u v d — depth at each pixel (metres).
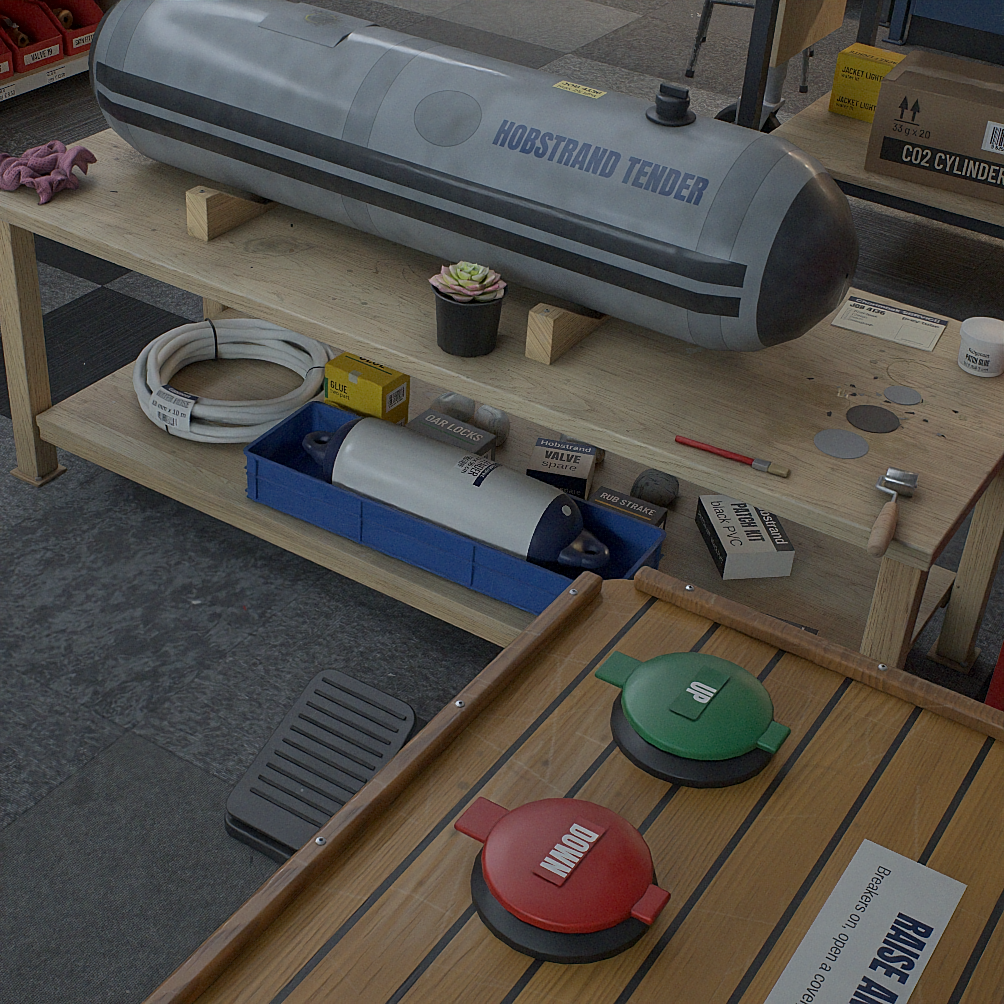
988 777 0.989
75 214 2.482
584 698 1.025
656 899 0.859
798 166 2.073
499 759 0.974
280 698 2.420
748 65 3.488
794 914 0.888
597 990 0.837
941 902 0.902
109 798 2.228
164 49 2.408
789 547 2.501
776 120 3.931
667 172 2.076
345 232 2.493
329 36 2.331
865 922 0.886
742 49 5.050
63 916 2.053
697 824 0.940
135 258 2.388
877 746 1.006
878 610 2.005
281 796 2.166
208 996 0.818
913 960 0.866
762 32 3.437
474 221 2.203
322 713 2.219
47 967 1.986
